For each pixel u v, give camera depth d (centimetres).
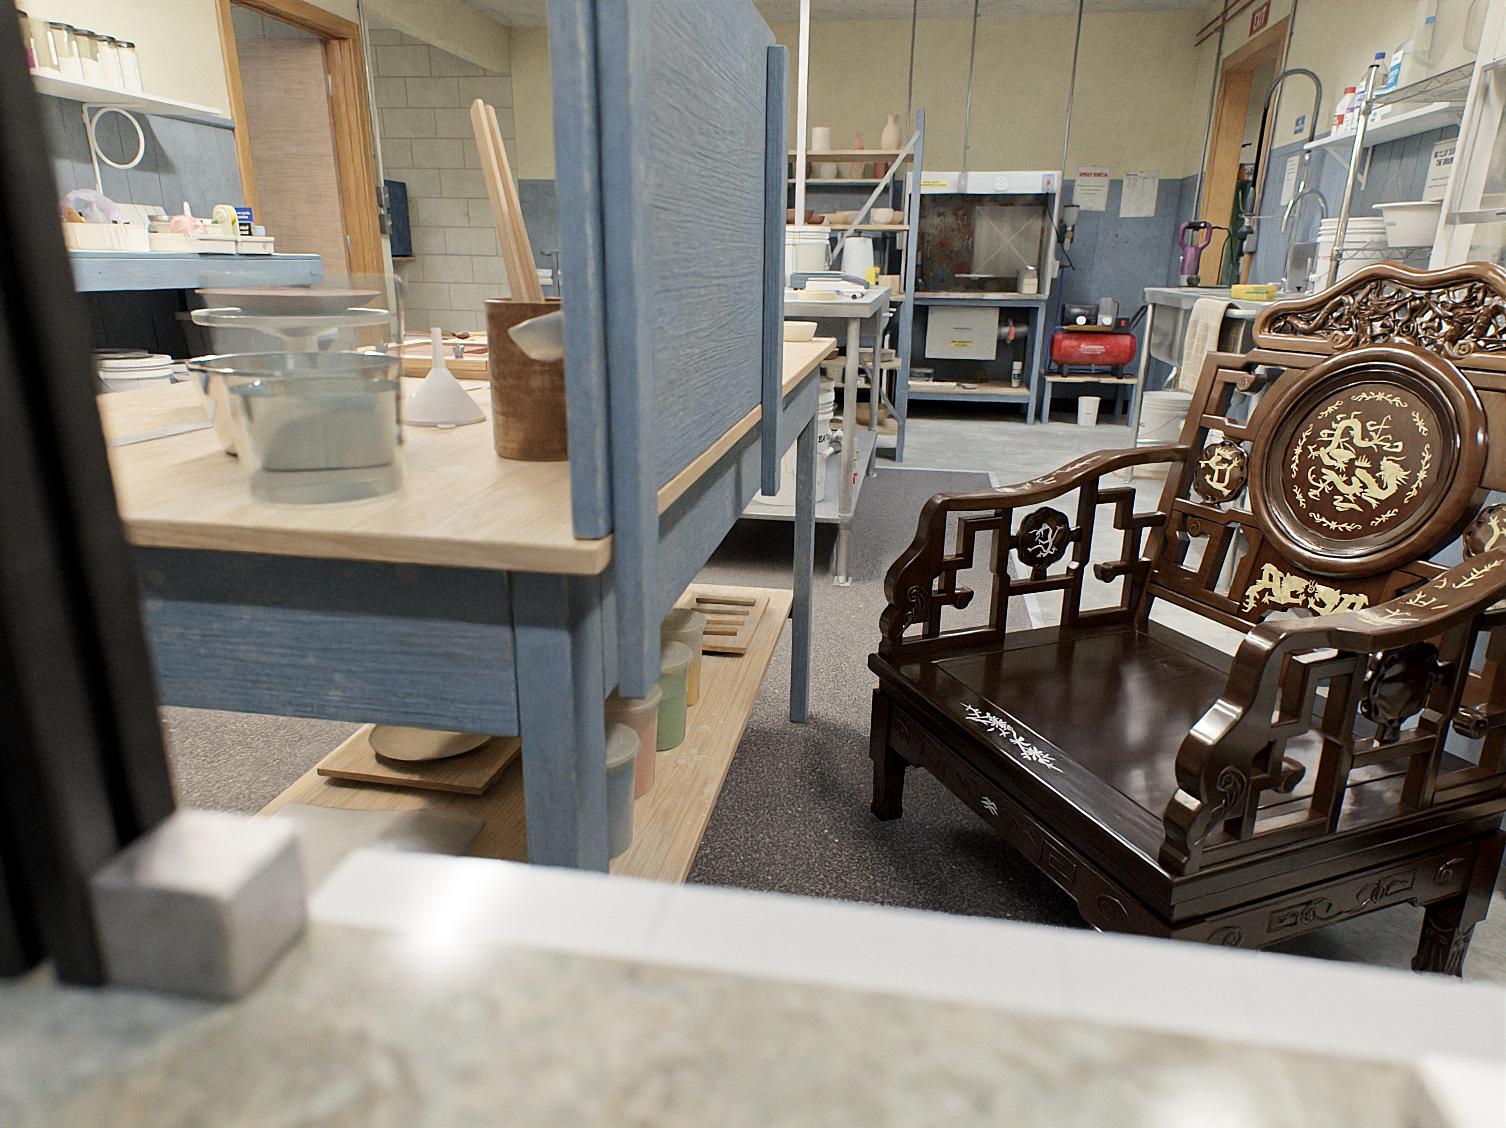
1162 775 138.0
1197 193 593.4
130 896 19.8
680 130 69.4
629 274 54.5
